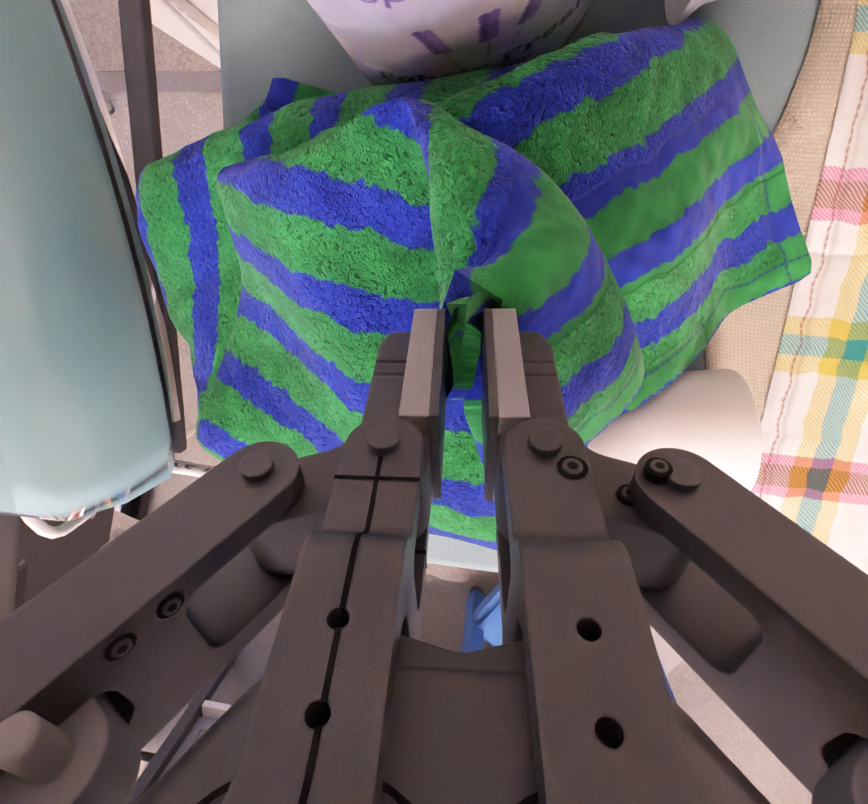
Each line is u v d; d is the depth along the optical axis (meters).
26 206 0.195
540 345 0.104
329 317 0.158
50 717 0.055
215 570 0.067
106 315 0.223
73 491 0.217
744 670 0.064
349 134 0.132
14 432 0.200
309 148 0.139
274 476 0.074
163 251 0.205
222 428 0.202
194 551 0.065
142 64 0.224
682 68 0.148
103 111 0.227
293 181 0.140
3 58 0.190
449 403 0.167
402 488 0.071
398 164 0.133
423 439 0.085
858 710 0.052
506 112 0.132
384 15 0.123
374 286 0.150
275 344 0.193
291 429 0.196
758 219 0.195
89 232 0.217
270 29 0.208
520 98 0.131
